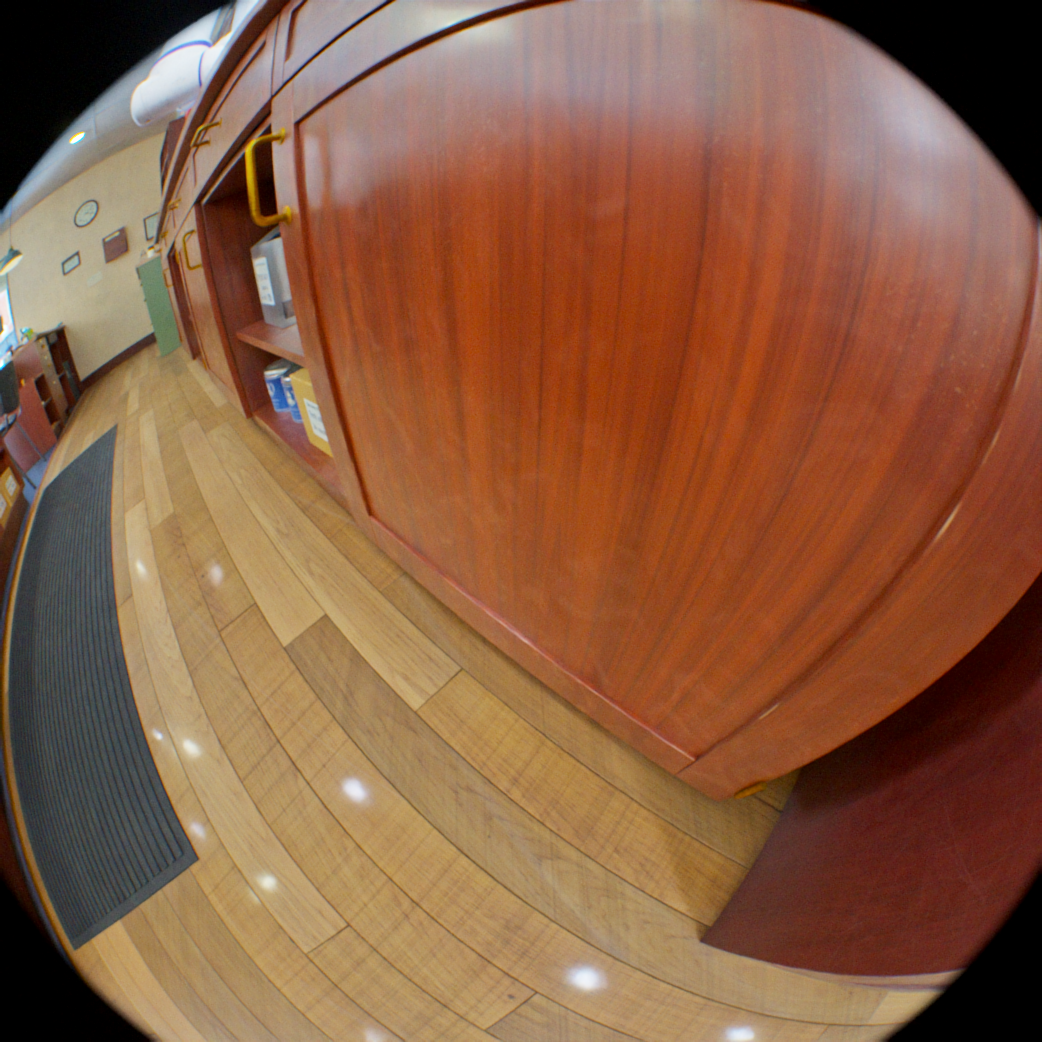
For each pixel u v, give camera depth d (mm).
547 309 171
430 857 369
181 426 1104
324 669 534
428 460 330
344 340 312
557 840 387
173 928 197
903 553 111
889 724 265
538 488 255
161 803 338
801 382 114
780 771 227
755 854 343
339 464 480
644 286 134
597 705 366
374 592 630
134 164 1065
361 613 602
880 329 79
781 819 360
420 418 301
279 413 819
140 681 473
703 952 259
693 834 377
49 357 1278
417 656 556
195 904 246
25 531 751
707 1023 170
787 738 206
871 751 270
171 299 1338
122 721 409
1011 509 58
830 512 131
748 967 224
